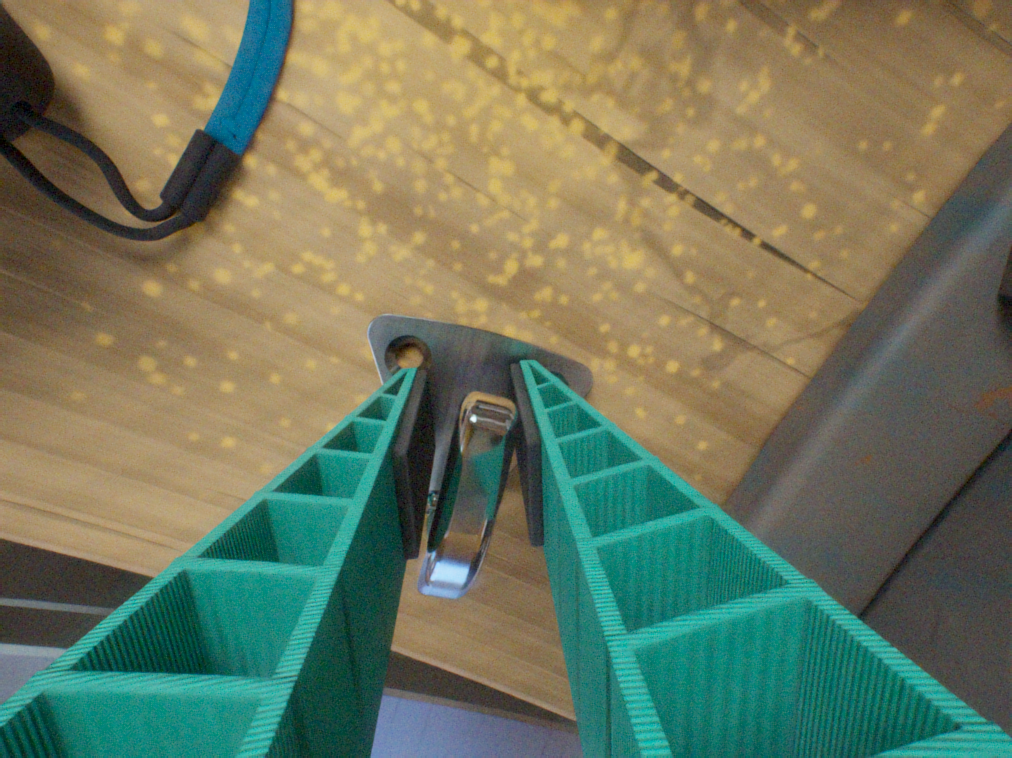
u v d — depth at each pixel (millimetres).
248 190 90
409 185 92
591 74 91
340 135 89
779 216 101
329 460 61
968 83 99
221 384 97
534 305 100
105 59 84
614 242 99
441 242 95
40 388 94
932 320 95
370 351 99
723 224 101
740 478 115
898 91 98
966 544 98
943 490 104
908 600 102
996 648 90
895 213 104
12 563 190
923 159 102
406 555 69
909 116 100
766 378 110
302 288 95
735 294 104
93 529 102
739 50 93
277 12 83
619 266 100
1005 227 92
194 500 102
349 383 100
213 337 95
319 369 99
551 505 58
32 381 94
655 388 108
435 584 73
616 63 91
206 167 85
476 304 98
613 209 97
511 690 123
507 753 194
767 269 104
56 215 88
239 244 92
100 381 95
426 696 185
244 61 84
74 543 102
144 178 88
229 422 99
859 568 107
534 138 93
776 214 101
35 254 89
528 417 71
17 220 88
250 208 90
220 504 103
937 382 98
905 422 100
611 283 101
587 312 102
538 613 118
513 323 101
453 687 192
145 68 84
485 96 90
